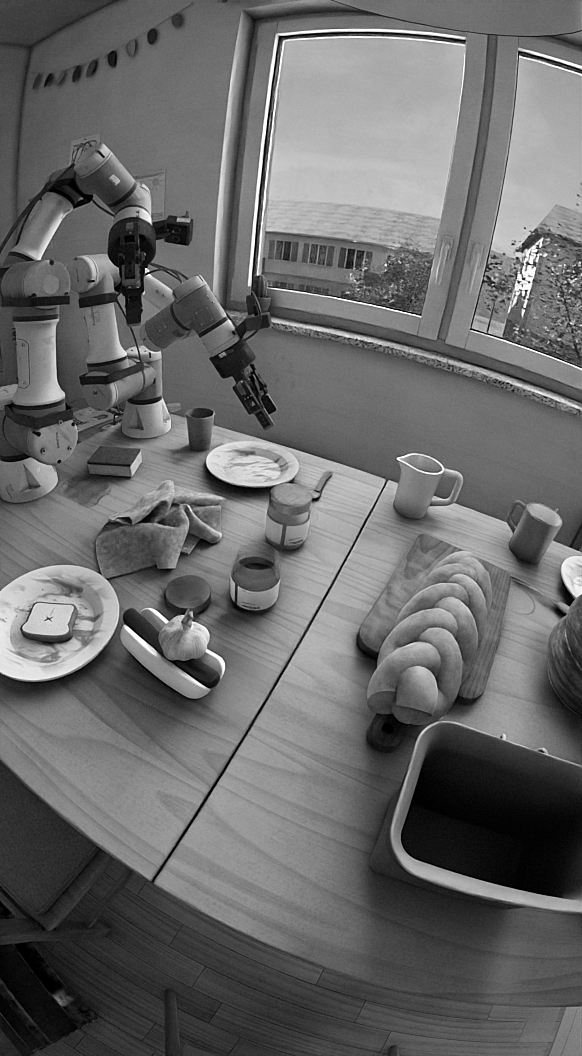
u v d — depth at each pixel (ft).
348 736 1.393
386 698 1.299
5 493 2.227
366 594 1.997
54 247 4.948
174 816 1.096
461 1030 1.435
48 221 1.584
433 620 1.447
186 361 5.162
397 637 1.467
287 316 4.575
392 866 0.860
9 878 1.310
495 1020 1.446
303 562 2.139
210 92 2.937
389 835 0.779
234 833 1.078
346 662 1.663
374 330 4.238
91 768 1.172
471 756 0.967
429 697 1.207
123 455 2.631
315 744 1.359
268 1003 1.769
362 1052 1.378
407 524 2.524
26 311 1.529
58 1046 1.063
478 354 3.870
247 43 2.540
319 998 1.820
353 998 1.814
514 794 0.954
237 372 2.220
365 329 4.276
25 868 1.383
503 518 4.397
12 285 1.472
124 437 3.082
